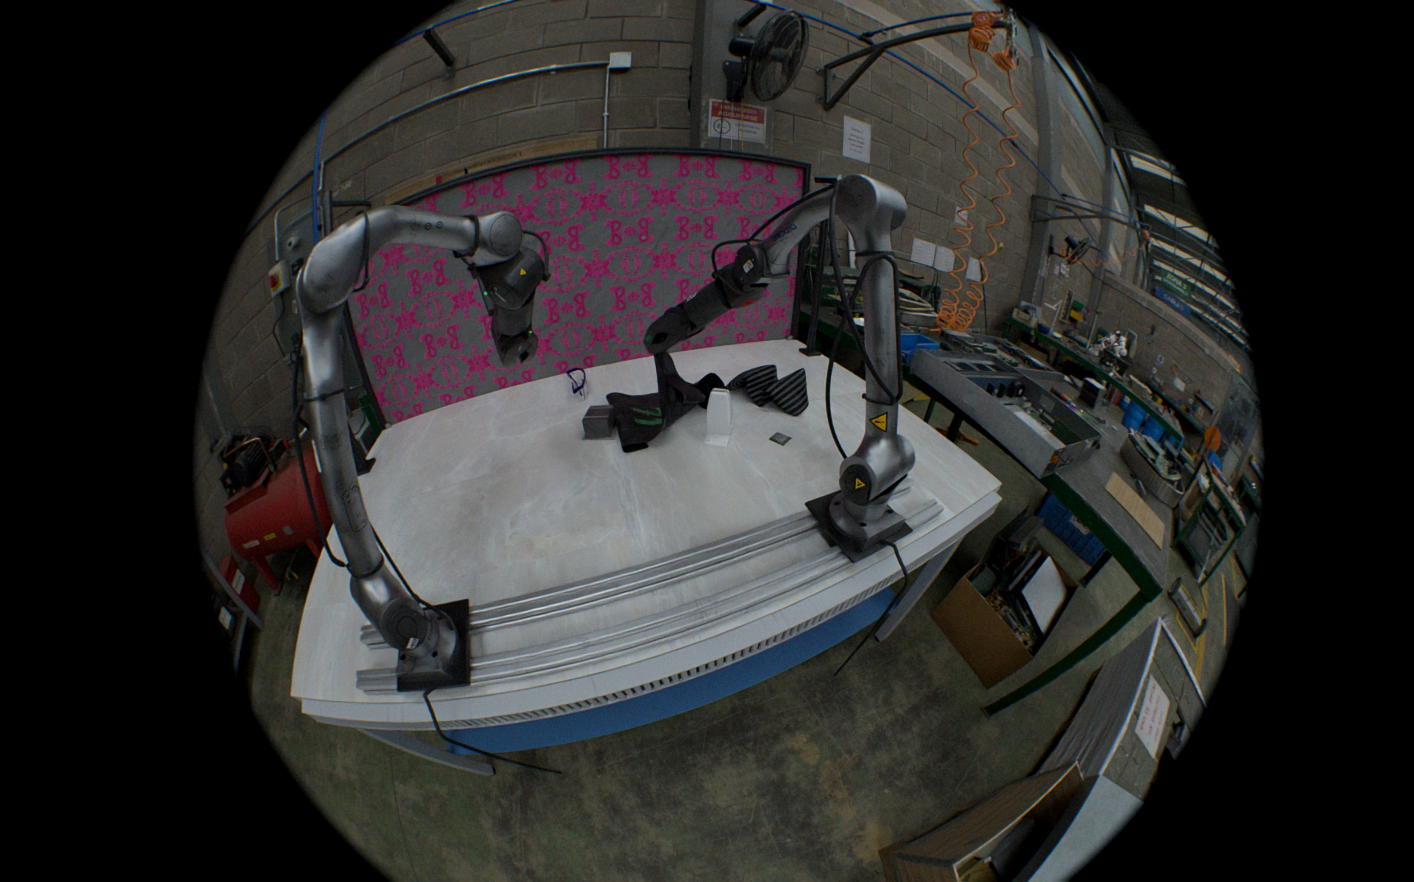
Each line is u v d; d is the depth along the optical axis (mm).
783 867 526
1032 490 1860
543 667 335
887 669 1070
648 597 455
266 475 619
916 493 633
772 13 667
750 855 568
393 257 548
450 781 572
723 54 841
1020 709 814
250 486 527
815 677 1070
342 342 784
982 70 1005
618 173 733
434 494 581
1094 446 662
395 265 566
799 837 611
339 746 399
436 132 685
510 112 824
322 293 115
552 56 676
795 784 765
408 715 245
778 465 691
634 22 662
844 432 795
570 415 829
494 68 583
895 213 306
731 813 690
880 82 1180
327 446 165
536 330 915
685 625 395
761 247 471
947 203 1939
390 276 574
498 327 444
